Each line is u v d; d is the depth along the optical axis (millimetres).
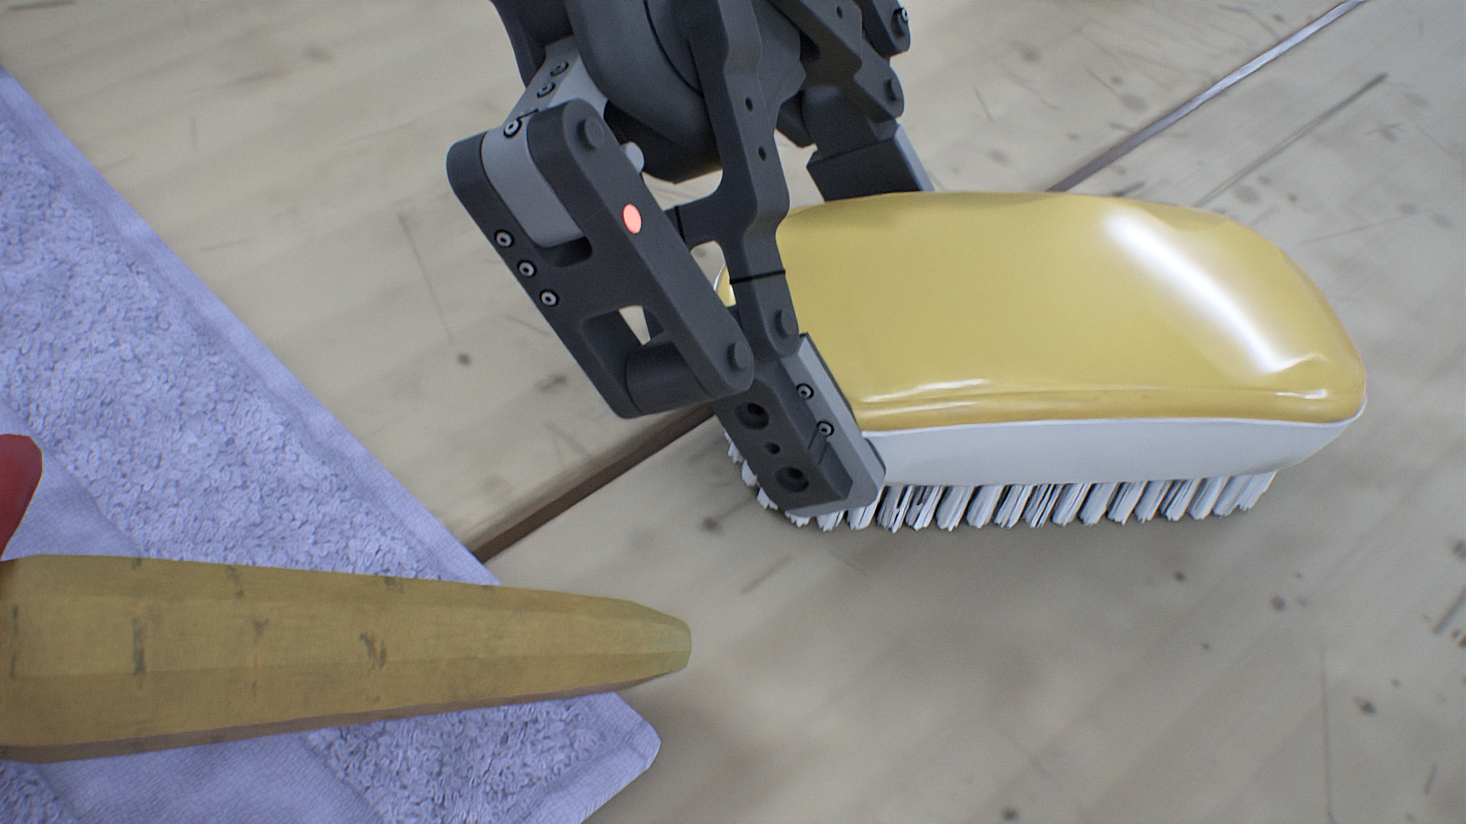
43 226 372
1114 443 347
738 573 351
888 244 356
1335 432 365
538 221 278
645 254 278
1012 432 337
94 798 285
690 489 364
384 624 290
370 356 371
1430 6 576
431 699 295
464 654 294
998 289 350
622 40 288
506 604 302
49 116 403
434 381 370
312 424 349
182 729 278
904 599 355
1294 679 362
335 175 409
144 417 341
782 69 333
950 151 465
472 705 302
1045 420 336
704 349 287
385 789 297
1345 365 368
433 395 367
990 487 363
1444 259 477
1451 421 430
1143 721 346
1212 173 483
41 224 372
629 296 283
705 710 327
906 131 467
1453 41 563
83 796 285
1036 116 485
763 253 310
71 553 316
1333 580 384
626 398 300
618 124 309
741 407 321
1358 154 505
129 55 424
